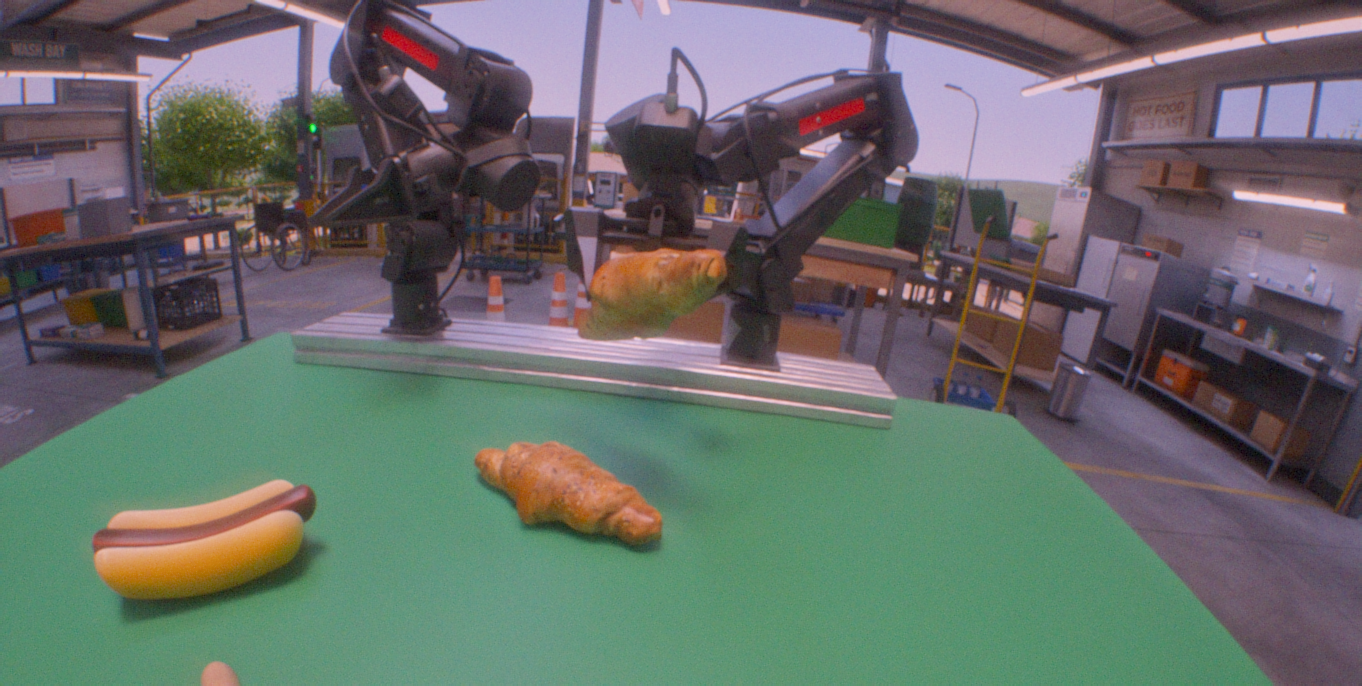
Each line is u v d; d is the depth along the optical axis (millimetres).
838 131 532
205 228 2443
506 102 463
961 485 497
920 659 289
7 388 1949
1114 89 5041
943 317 6460
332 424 465
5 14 2645
